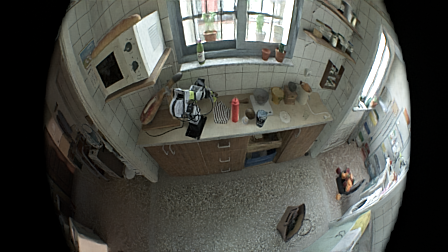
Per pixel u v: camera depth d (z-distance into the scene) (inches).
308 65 35.75
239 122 36.56
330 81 38.75
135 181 58.33
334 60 32.62
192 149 40.37
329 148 66.91
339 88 38.10
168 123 35.58
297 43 30.19
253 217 51.10
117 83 17.83
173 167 49.72
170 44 27.64
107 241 30.38
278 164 64.76
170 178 61.45
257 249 42.53
